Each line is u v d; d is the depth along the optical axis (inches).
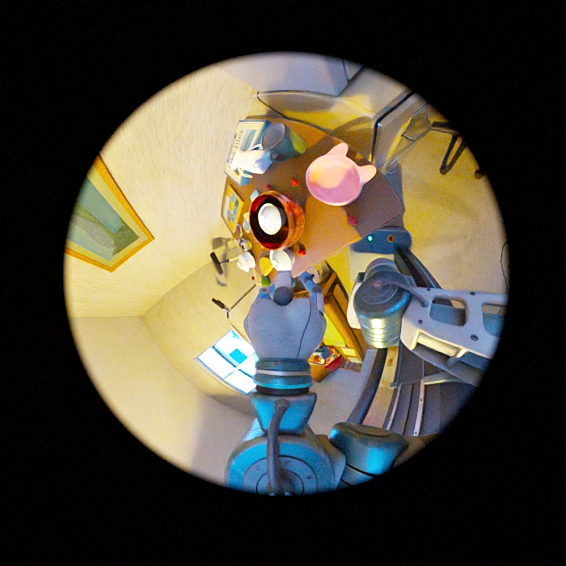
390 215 4.33
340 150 2.55
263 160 6.32
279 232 13.42
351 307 14.17
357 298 5.52
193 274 39.37
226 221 23.91
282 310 3.72
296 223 8.18
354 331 37.58
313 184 6.41
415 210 7.97
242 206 16.00
